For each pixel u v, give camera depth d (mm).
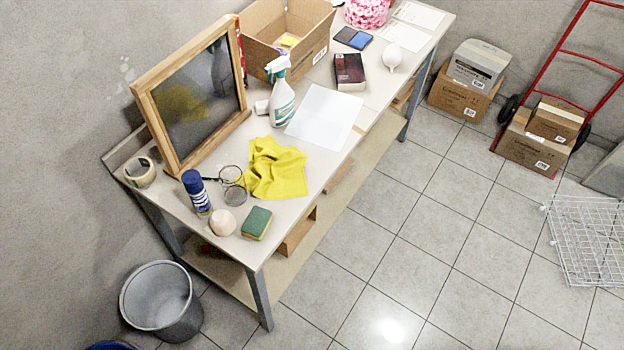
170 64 1035
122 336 1880
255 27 1551
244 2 1494
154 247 1777
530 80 2533
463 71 2477
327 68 1618
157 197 1264
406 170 2447
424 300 1998
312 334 1898
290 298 1993
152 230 1700
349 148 1387
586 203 2333
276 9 1613
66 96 1064
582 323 1946
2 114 947
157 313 1933
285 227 1211
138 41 1175
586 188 2392
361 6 1705
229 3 1427
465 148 2551
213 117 1351
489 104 2582
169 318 1924
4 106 942
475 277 2069
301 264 1865
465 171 2449
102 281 1578
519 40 2400
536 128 2283
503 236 2206
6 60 898
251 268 1137
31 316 1343
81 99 1107
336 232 2203
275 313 1951
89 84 1106
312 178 1314
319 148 1385
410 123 2441
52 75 1004
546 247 2171
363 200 2321
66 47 1000
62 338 1538
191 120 1258
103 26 1058
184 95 1173
